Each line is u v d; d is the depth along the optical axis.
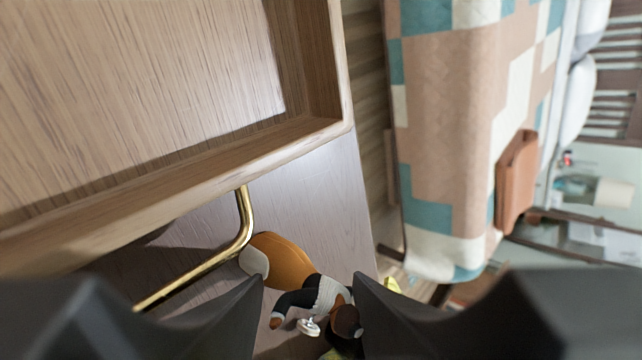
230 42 0.126
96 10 0.094
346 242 0.223
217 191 0.109
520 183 1.517
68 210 0.098
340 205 0.209
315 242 0.198
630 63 2.303
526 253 3.428
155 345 0.051
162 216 0.097
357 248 0.235
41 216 0.094
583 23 1.997
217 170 0.113
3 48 0.082
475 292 2.627
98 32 0.095
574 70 2.135
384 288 0.109
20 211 0.091
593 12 1.947
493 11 1.021
